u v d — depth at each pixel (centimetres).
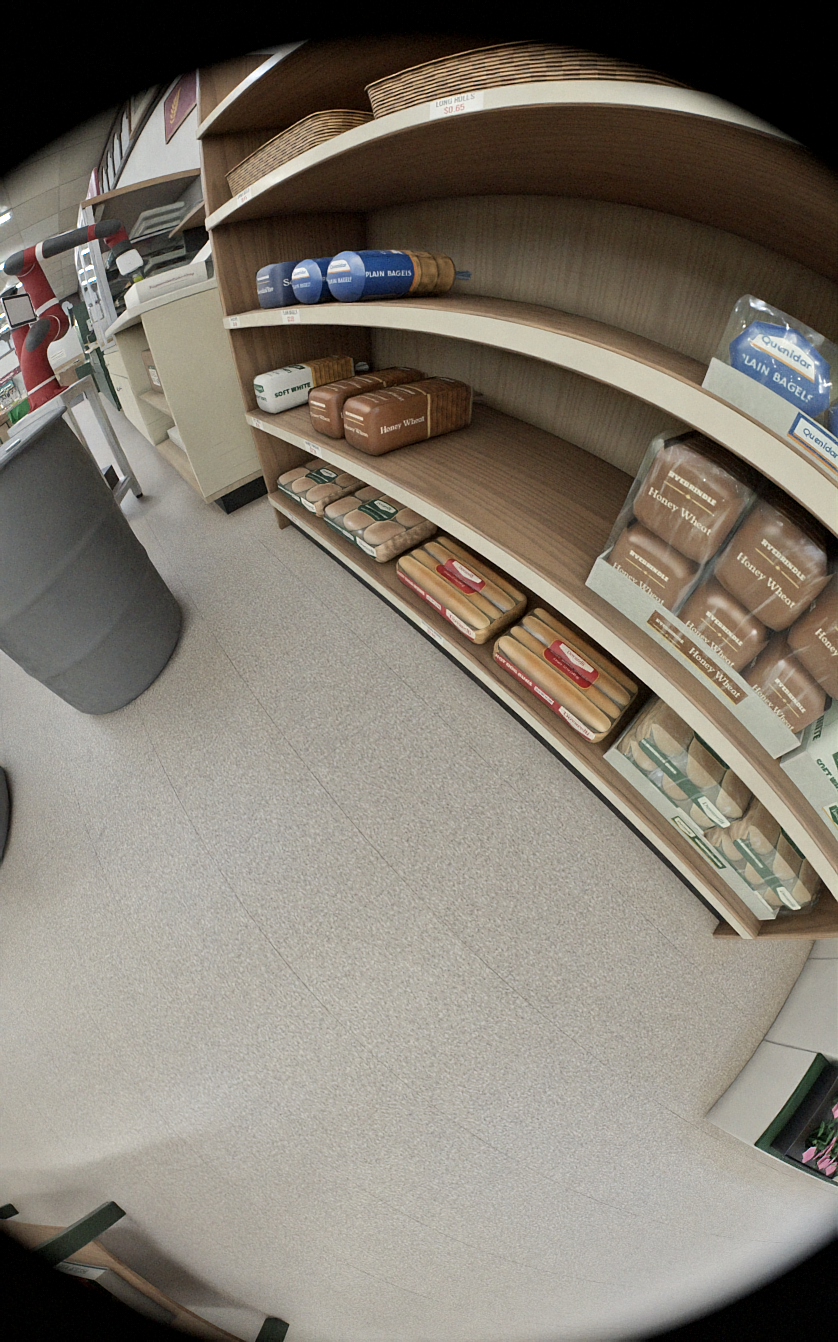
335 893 70.4
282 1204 29.7
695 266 21.9
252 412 79.3
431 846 75.5
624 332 37.3
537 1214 29.1
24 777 76.0
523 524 53.0
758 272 15.0
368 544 85.6
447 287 40.1
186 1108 41.7
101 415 95.9
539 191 22.2
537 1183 35.4
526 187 21.4
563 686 67.0
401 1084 51.2
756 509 24.4
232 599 105.7
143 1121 36.3
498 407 76.1
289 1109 46.2
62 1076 35.8
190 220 44.6
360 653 96.7
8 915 55.6
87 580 58.2
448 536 95.2
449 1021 58.5
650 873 71.7
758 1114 26.6
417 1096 49.8
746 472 27.5
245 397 75.6
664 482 30.0
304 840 75.2
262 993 59.3
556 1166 37.9
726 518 27.1
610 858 73.8
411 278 35.5
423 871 73.1
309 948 64.8
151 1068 45.6
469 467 60.9
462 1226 28.4
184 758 82.4
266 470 99.0
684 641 39.8
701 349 34.3
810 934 36.1
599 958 63.7
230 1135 39.9
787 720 32.3
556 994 60.5
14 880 61.1
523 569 49.2
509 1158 40.5
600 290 37.4
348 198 30.1
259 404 76.7
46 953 53.8
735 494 25.3
